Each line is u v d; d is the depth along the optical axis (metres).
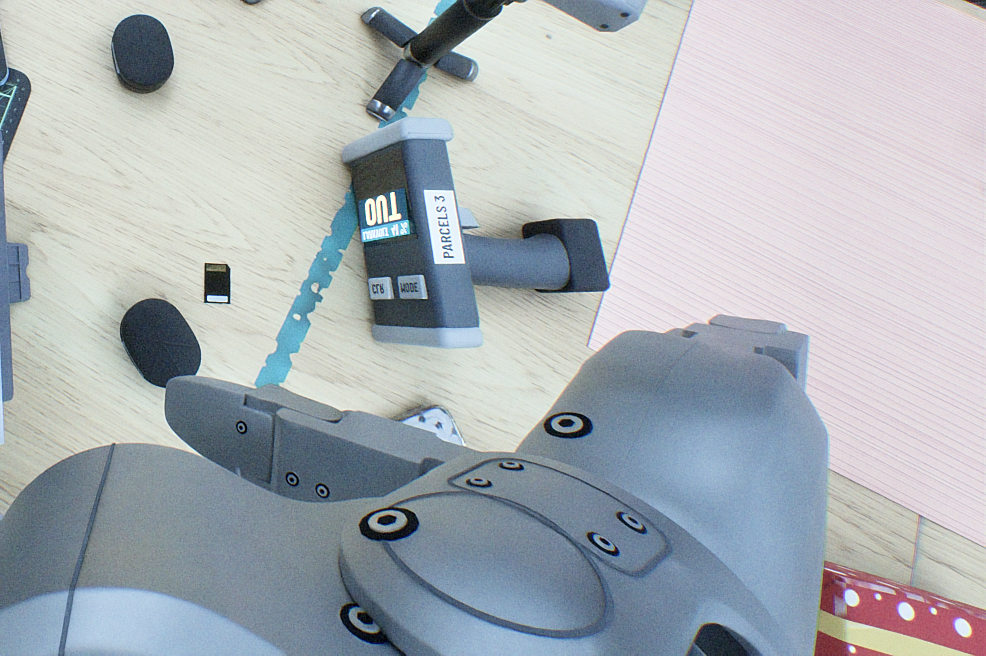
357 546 0.080
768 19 0.521
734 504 0.096
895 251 0.467
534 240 0.419
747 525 0.094
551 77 0.495
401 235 0.392
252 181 0.457
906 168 0.487
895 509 0.415
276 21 0.497
